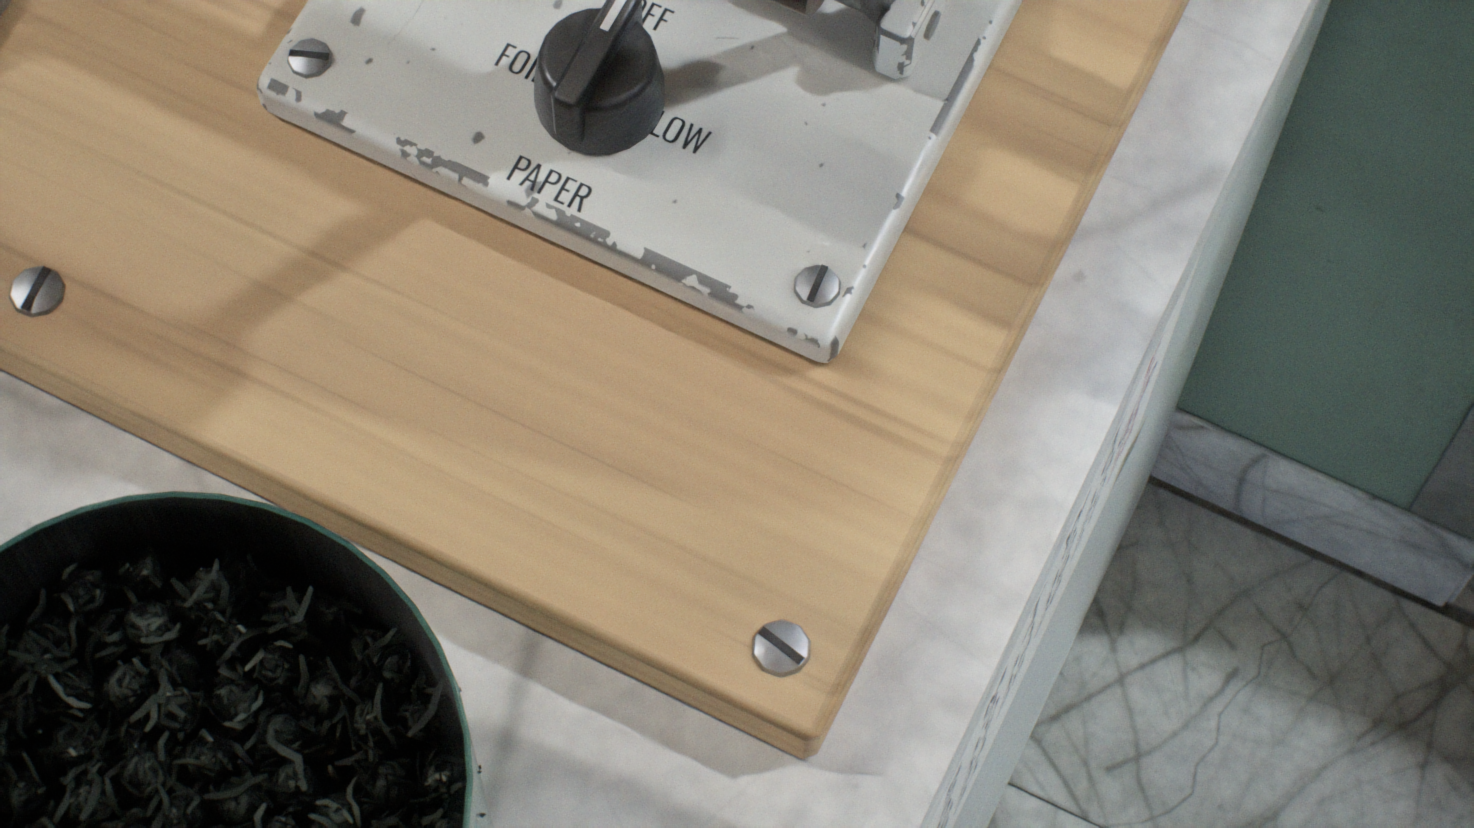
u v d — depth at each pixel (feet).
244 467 1.793
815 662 1.732
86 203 1.865
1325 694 4.821
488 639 1.794
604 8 1.799
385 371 1.814
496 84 1.855
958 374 1.810
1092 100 1.892
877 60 1.839
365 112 1.847
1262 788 4.754
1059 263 1.887
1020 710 3.820
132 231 1.857
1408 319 4.150
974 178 1.868
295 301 1.835
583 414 1.801
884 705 1.774
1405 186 3.857
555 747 1.765
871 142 1.836
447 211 1.861
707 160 1.831
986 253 1.846
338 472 1.786
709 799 1.750
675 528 1.769
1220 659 4.848
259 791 1.546
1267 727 4.798
